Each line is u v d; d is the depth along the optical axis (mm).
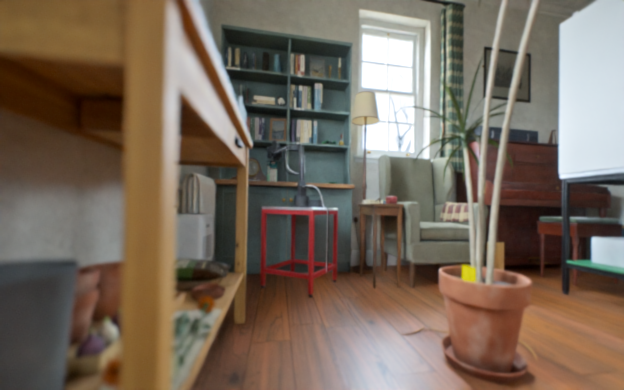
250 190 2532
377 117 2729
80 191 961
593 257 2120
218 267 1297
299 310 1712
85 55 403
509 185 2723
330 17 3034
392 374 1075
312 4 2996
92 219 1026
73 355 613
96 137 945
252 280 2369
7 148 699
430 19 3271
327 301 1886
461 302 1099
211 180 2261
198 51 584
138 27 403
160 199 407
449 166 2832
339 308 1761
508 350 1058
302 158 2280
